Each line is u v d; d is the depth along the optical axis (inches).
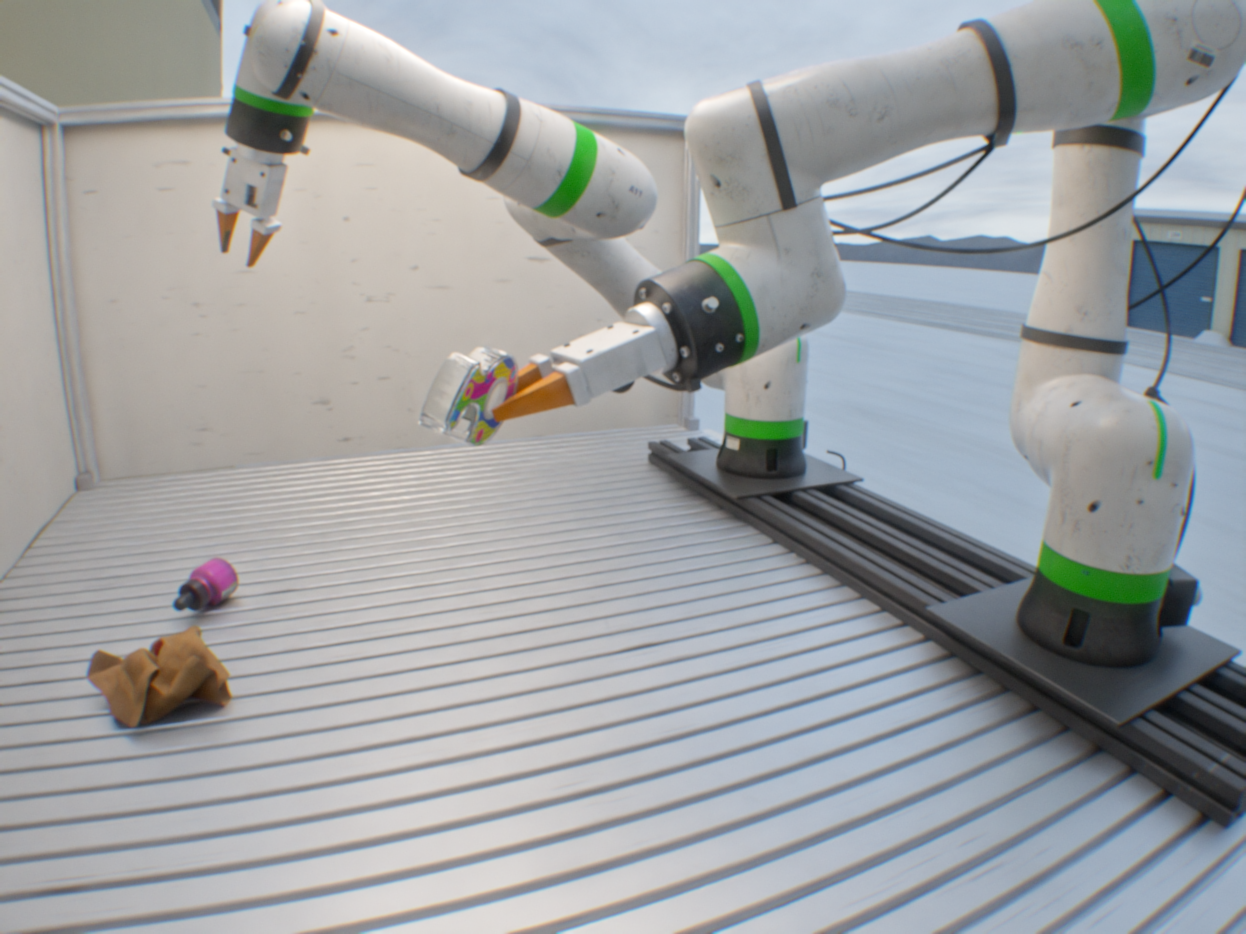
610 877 19.10
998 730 25.01
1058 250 30.16
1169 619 26.71
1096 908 16.81
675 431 67.47
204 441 54.06
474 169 33.59
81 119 43.56
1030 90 21.65
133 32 88.81
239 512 45.67
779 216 24.53
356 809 21.38
